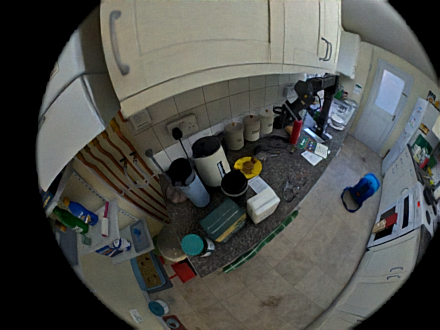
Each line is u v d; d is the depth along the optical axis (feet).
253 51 0.874
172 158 2.078
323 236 3.215
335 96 5.213
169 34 0.450
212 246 1.086
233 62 0.848
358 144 6.783
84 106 0.298
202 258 1.069
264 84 2.477
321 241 3.094
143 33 0.336
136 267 1.978
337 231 3.204
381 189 3.899
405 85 2.076
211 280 2.393
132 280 1.374
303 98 1.396
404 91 2.335
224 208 1.125
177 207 1.573
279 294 1.937
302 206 4.259
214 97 1.970
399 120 3.454
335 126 3.036
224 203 1.165
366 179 3.139
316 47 1.339
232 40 0.710
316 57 1.453
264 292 2.060
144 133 1.487
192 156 1.400
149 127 1.502
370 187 2.921
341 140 2.574
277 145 2.473
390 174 3.461
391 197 2.513
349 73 3.999
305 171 1.981
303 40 1.111
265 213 1.221
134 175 1.679
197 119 2.008
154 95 0.636
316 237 3.253
